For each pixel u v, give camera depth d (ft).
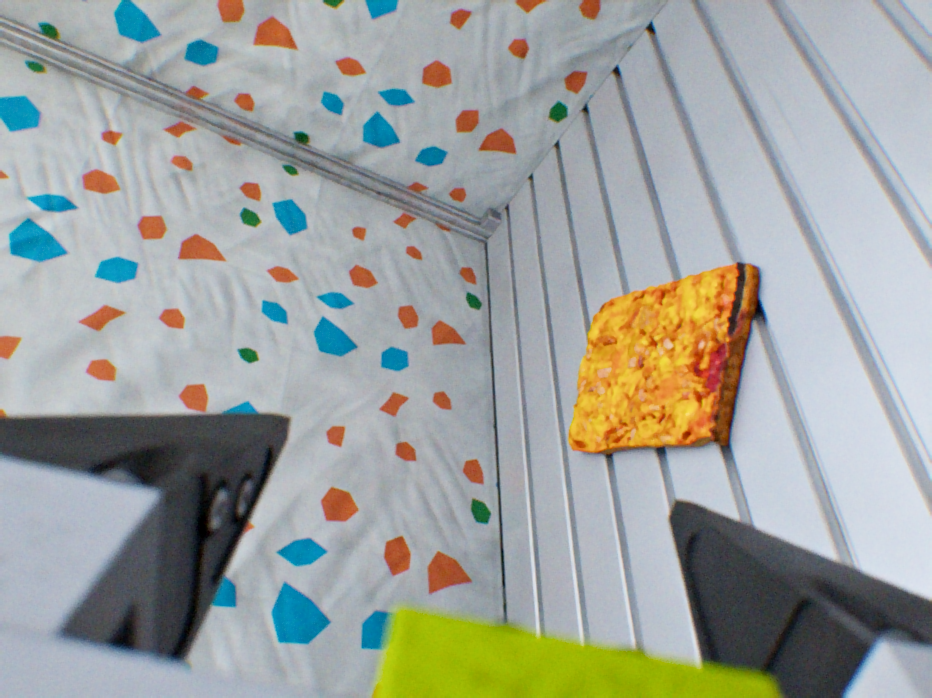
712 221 1.663
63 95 2.186
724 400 1.413
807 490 1.219
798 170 1.467
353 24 2.211
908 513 1.052
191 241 2.119
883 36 1.369
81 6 2.145
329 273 2.335
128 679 0.166
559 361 2.083
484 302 2.657
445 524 2.006
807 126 1.481
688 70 1.945
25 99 2.101
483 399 2.365
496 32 2.239
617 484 1.724
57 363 1.699
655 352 1.631
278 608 1.638
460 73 2.349
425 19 2.202
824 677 0.272
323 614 1.683
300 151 2.513
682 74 1.965
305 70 2.331
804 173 1.449
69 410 1.650
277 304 2.150
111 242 1.972
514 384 2.286
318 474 1.891
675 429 1.489
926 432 1.066
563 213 2.346
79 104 2.199
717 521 0.416
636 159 2.046
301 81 2.362
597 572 1.644
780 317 1.392
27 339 1.694
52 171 2.005
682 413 1.480
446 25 2.219
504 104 2.443
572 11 2.189
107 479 0.249
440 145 2.572
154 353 1.847
